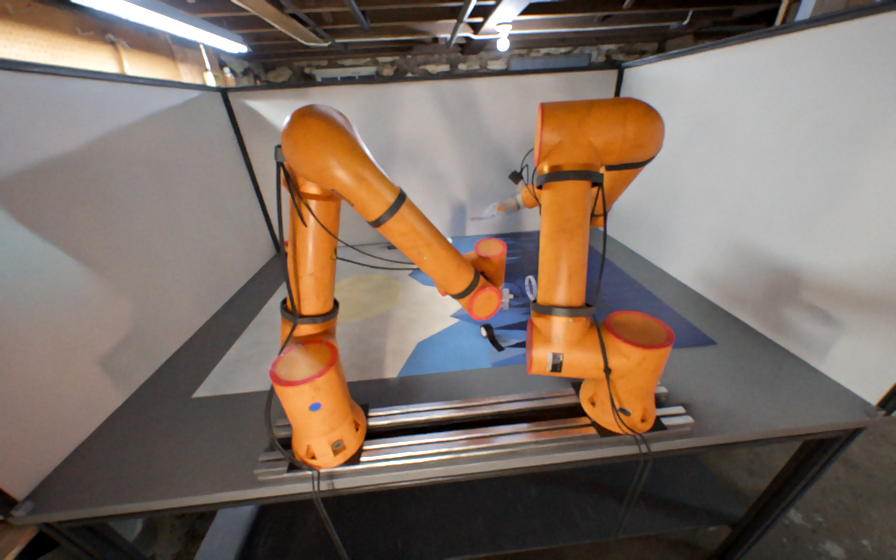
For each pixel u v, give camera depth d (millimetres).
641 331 576
